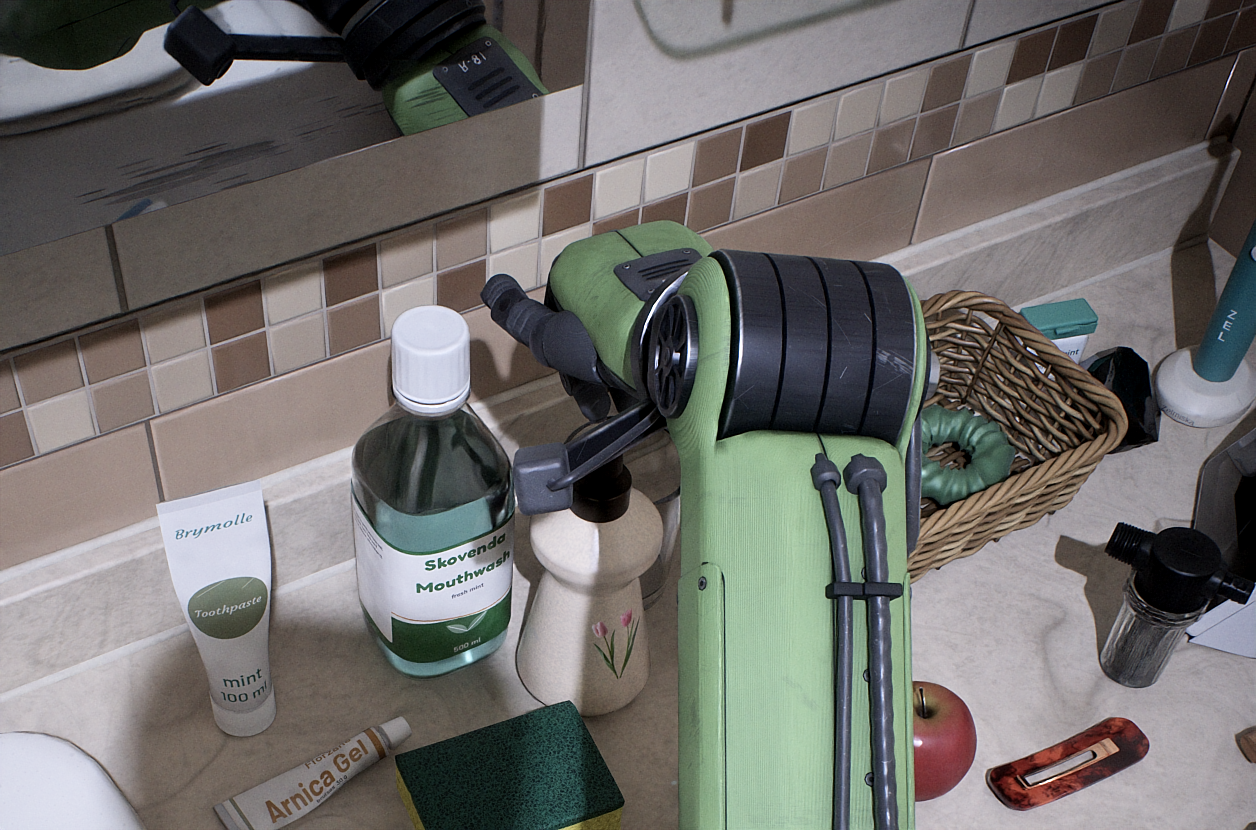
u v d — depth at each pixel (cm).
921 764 85.6
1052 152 107.4
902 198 103.1
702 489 50.9
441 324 79.1
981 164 104.7
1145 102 108.5
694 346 50.6
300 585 97.5
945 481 100.5
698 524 51.1
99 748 90.2
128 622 92.9
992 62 98.3
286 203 80.3
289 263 84.0
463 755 86.6
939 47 95.2
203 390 86.0
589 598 85.5
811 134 95.0
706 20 85.2
